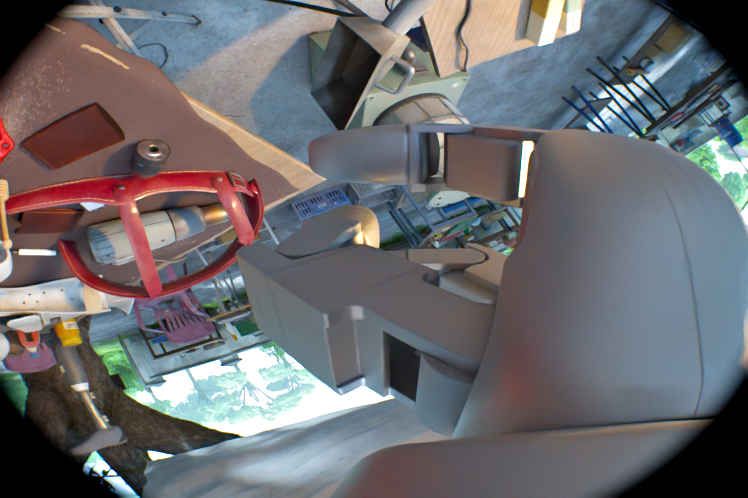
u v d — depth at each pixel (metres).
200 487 1.143
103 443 0.613
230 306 5.671
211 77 1.169
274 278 0.063
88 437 0.595
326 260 0.071
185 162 0.425
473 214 2.711
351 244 0.093
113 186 0.361
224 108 1.399
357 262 0.069
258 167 0.529
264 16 0.959
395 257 0.076
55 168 0.285
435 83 1.055
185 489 1.109
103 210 0.428
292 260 0.071
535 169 0.058
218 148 0.432
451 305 0.053
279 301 0.065
